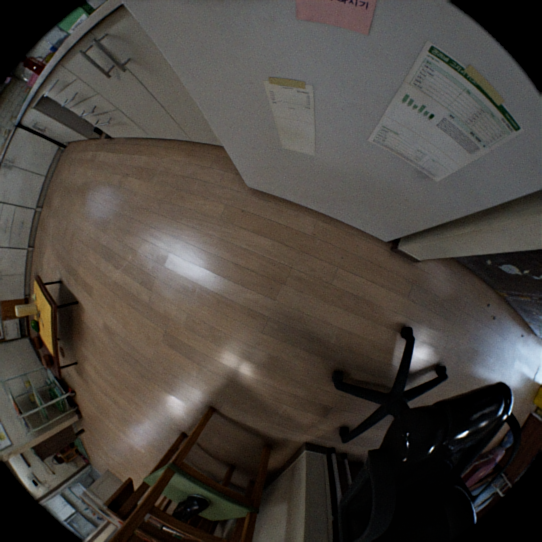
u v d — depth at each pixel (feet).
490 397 0.660
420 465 0.640
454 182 0.689
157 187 2.877
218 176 2.716
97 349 3.170
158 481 1.074
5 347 2.401
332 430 2.487
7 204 2.063
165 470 1.279
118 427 3.212
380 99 0.521
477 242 0.976
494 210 0.679
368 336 2.431
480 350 2.066
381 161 0.930
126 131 2.385
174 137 2.403
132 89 1.211
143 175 2.932
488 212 0.743
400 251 2.212
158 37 0.357
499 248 0.795
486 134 0.297
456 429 0.641
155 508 0.713
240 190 2.668
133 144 3.004
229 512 1.255
